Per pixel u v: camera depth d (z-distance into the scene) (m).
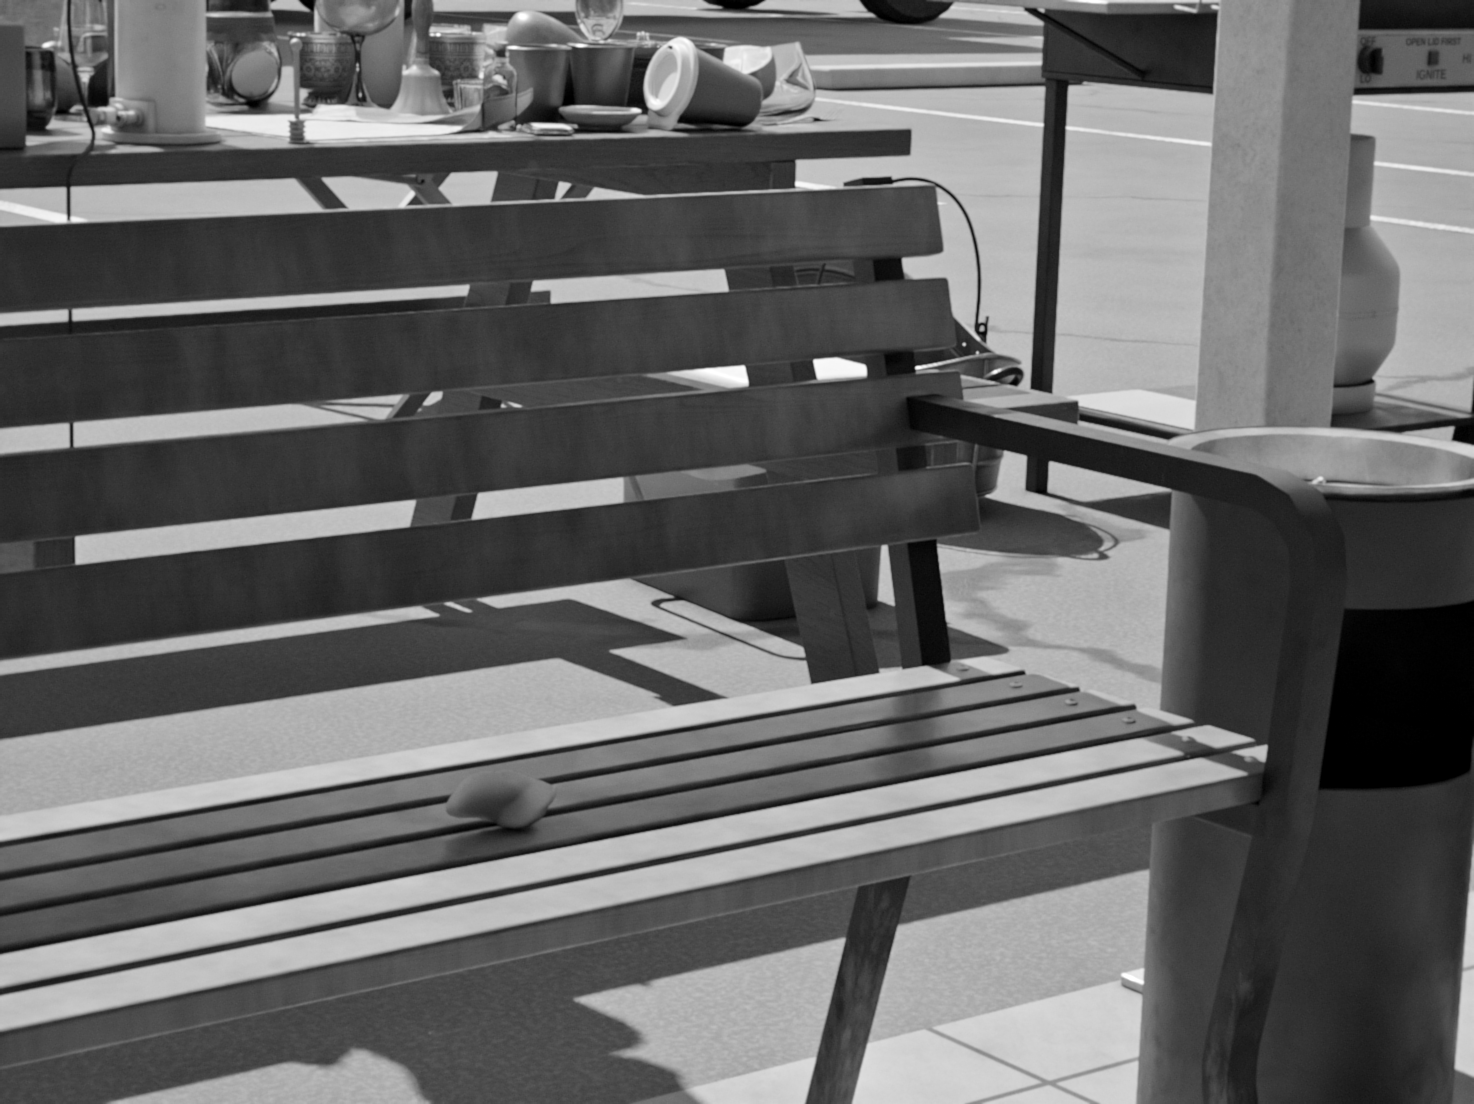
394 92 4.081
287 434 2.133
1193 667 2.461
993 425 2.378
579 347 2.278
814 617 3.913
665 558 2.308
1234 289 2.874
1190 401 5.526
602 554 2.276
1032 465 5.502
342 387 2.161
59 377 2.039
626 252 2.308
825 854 1.980
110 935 1.792
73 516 2.037
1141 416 5.354
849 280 5.579
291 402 2.140
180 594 2.077
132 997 1.695
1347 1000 2.447
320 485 2.145
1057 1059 2.855
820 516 2.395
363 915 1.841
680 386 4.014
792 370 3.898
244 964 1.751
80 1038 1.672
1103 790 2.139
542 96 3.763
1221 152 2.870
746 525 2.354
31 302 2.031
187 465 2.087
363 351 2.172
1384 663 2.626
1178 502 2.475
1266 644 2.407
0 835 1.968
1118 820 2.119
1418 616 2.599
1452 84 5.178
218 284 2.111
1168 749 2.246
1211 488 2.208
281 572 2.122
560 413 2.264
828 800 2.096
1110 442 2.282
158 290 2.085
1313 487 2.172
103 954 1.760
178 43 3.397
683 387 4.009
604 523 2.279
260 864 1.933
